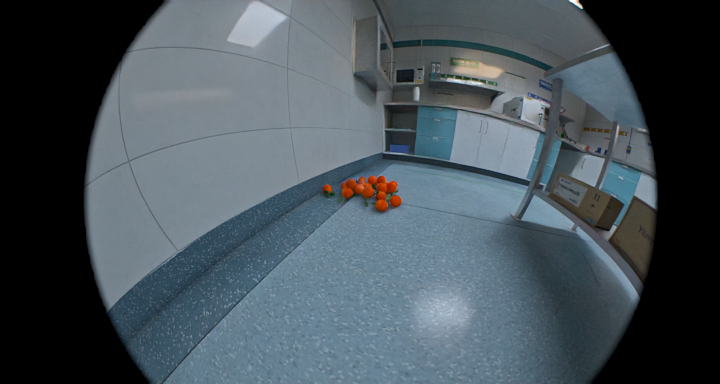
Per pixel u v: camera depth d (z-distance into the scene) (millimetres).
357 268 347
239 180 346
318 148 720
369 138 1410
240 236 365
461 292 256
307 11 253
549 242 324
